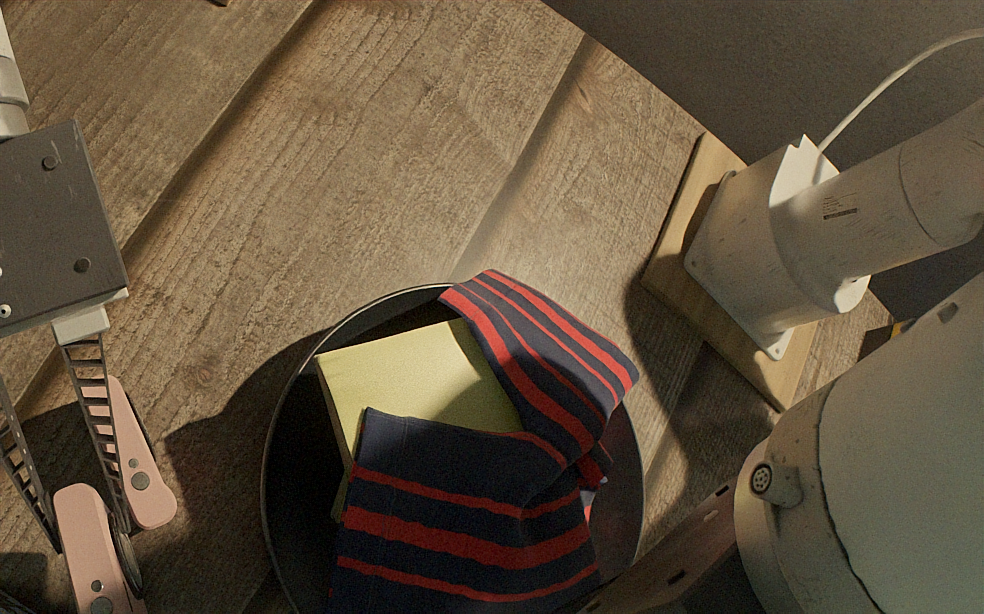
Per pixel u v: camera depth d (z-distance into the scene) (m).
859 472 0.102
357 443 0.347
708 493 0.454
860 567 0.104
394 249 0.459
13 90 0.258
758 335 0.445
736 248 0.414
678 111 0.467
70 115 0.462
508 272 0.459
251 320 0.457
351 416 0.348
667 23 0.602
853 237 0.327
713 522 0.184
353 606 0.349
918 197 0.270
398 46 0.466
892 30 0.410
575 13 0.677
